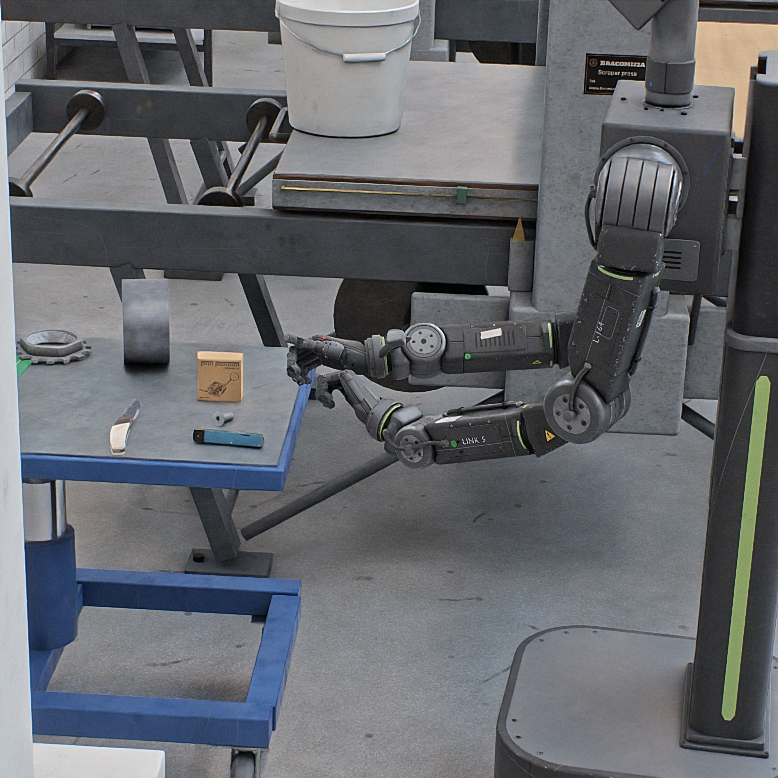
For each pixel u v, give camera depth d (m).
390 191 3.586
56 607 3.204
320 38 3.745
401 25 3.777
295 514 3.835
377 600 3.820
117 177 6.497
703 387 3.661
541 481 4.357
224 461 2.876
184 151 6.821
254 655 3.609
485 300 3.627
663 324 3.528
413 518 4.164
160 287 3.174
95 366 3.211
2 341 1.097
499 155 3.746
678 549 4.064
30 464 2.885
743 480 2.738
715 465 2.764
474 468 4.412
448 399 4.786
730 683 2.854
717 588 2.807
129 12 5.336
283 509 3.835
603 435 4.607
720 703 2.869
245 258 3.650
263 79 7.859
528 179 3.597
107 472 2.881
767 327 2.666
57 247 3.666
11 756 1.170
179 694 3.475
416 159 3.703
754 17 5.234
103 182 6.438
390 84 3.816
